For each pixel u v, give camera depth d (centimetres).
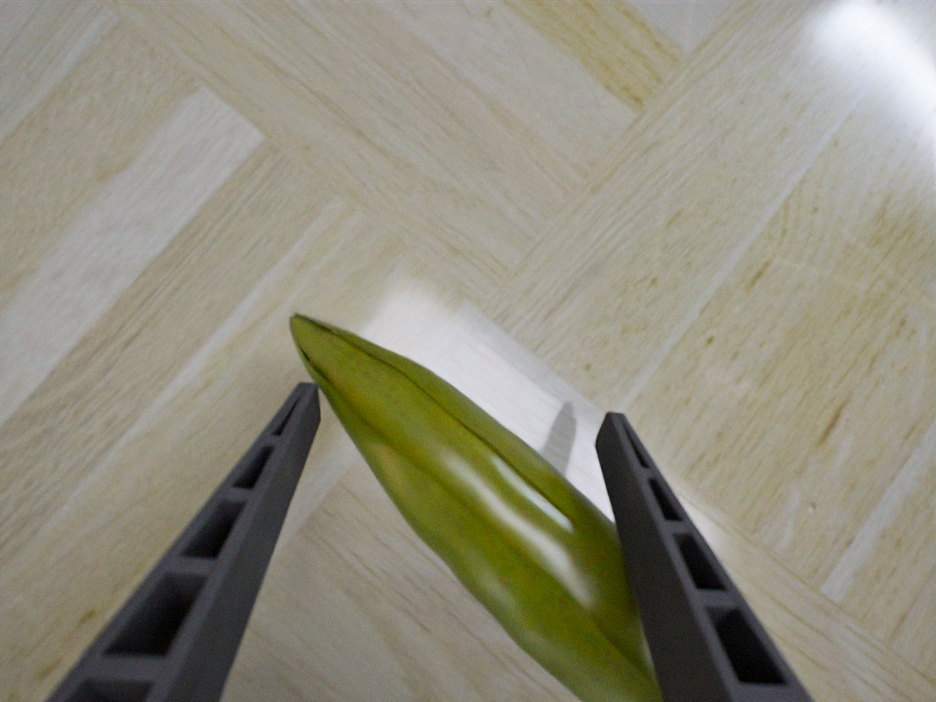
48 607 11.2
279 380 11.9
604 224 12.9
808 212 13.4
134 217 11.9
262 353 12.0
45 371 11.5
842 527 12.9
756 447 12.8
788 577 12.6
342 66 12.6
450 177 12.6
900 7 14.0
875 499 13.0
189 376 11.8
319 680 11.6
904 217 13.6
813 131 13.5
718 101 13.4
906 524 13.0
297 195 12.3
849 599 12.7
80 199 11.9
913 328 13.4
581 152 13.0
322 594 11.7
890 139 13.7
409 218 12.5
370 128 12.5
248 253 12.1
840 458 13.0
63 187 11.8
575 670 8.9
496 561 8.9
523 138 12.9
